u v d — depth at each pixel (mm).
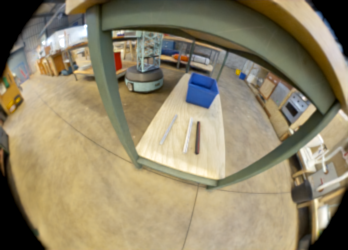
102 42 127
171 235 397
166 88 1570
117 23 99
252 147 1020
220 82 2333
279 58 79
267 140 1161
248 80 2985
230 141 1031
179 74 2137
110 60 172
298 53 56
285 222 339
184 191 631
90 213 356
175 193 612
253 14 55
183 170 556
